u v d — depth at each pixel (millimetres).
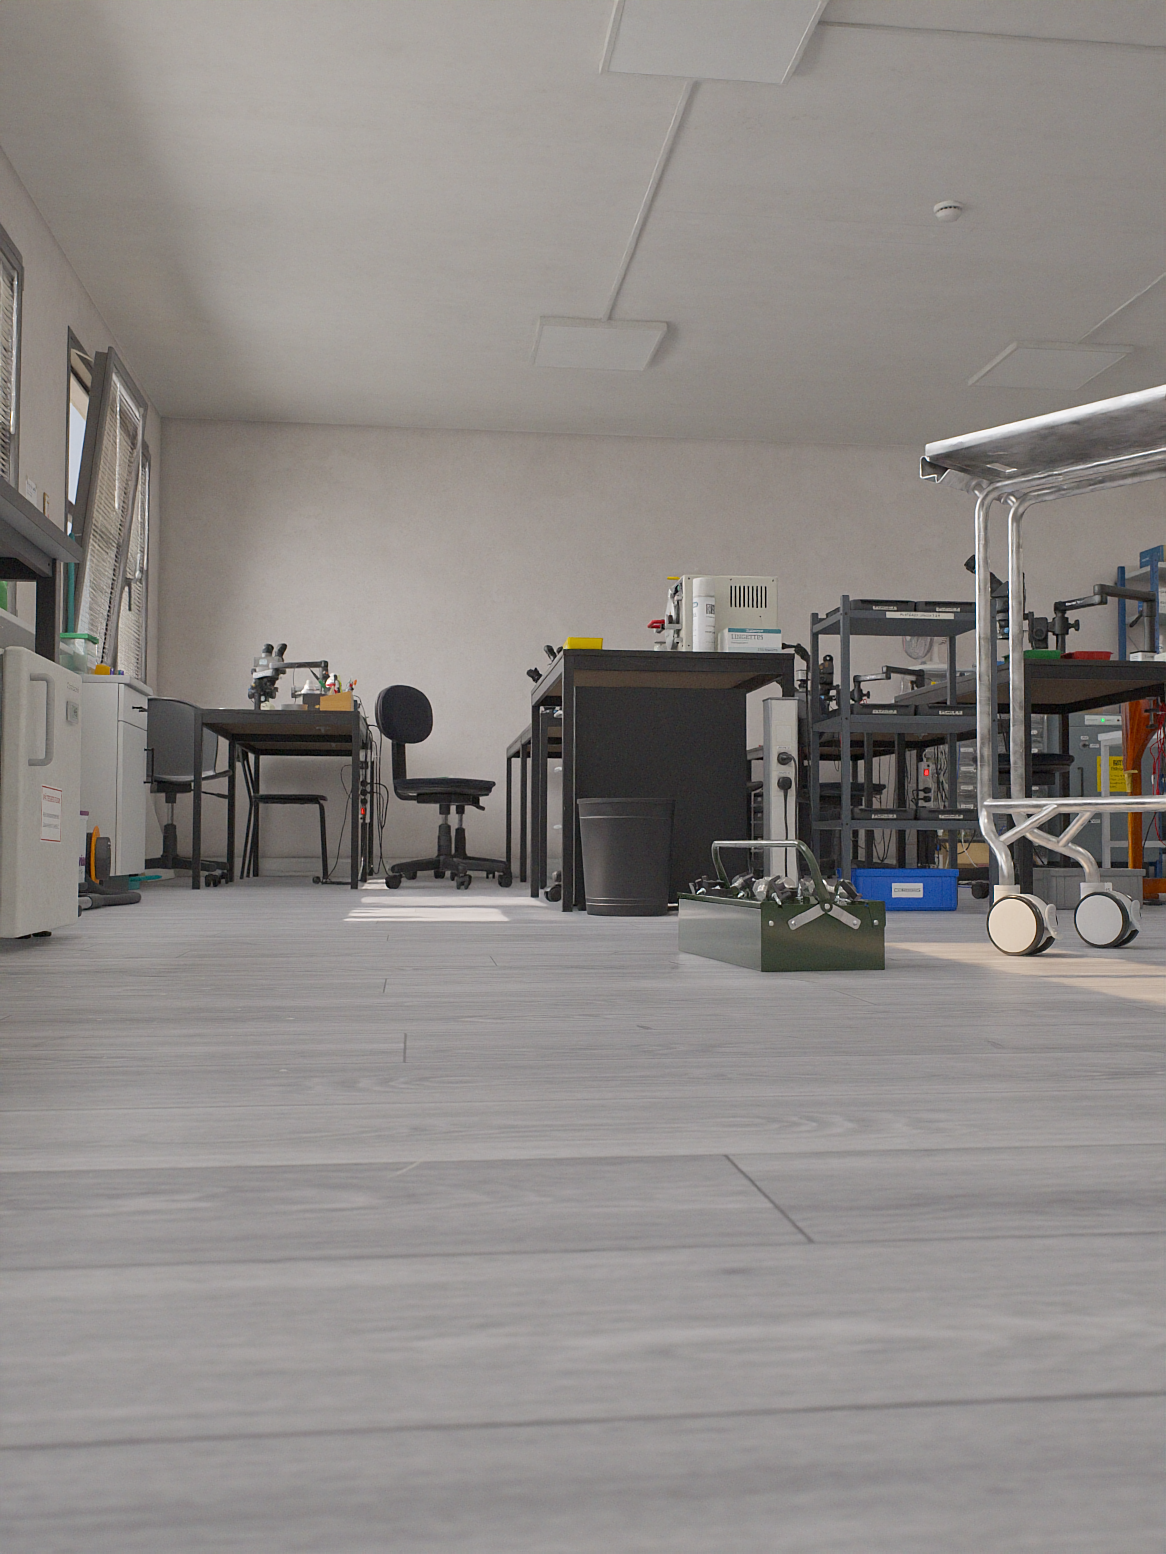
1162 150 4916
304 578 8067
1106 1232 691
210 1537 385
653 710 4024
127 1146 879
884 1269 629
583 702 4000
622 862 3677
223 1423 460
